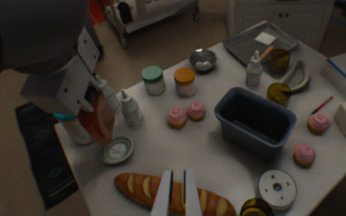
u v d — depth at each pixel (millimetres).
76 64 411
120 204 673
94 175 728
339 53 2322
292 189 654
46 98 369
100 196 688
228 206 627
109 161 741
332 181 711
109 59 2288
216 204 627
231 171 733
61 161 1601
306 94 936
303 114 873
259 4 1912
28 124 1795
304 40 2176
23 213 1395
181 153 774
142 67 2211
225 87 963
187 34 2545
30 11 211
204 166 745
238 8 1925
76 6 260
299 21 2037
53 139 1712
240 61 1066
